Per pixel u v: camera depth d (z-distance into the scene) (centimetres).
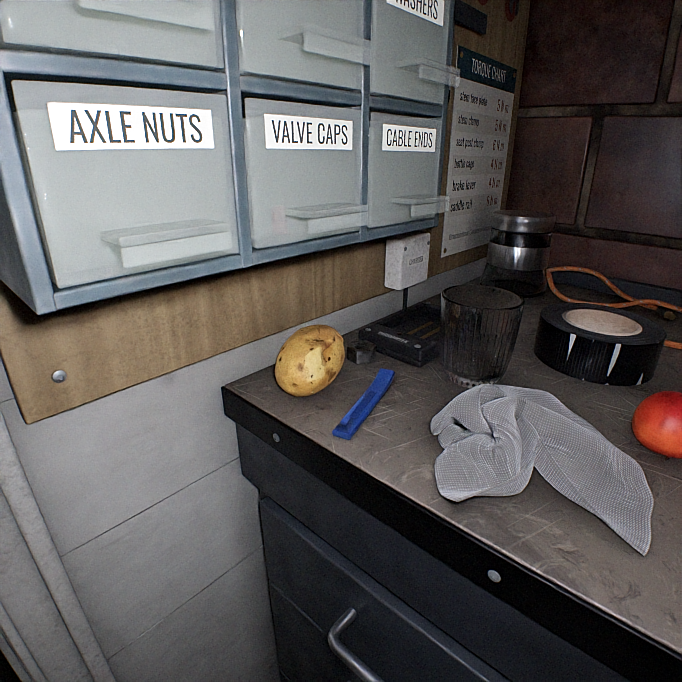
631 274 72.1
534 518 27.5
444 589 30.5
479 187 70.8
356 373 46.3
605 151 69.2
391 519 31.0
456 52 55.9
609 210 71.5
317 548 42.0
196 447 44.2
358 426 36.7
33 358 28.9
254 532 54.9
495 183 74.9
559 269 77.1
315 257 46.9
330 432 36.5
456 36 55.0
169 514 43.8
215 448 46.2
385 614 37.0
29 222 14.7
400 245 54.1
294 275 45.3
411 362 47.8
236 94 19.2
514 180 80.8
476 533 26.5
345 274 51.4
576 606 22.3
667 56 60.2
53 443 33.2
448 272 75.1
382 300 62.2
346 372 46.5
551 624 23.8
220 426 45.9
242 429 44.9
